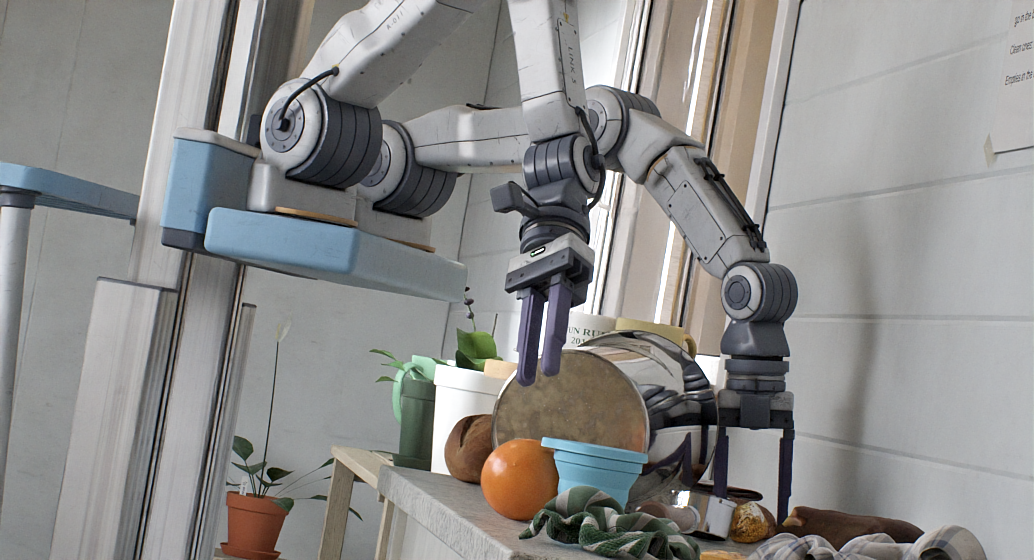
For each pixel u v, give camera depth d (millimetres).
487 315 6377
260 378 7126
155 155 3081
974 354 2611
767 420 2912
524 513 2472
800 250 3389
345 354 7157
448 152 3238
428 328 7186
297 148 2920
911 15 3057
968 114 2768
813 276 3300
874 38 3205
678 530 2267
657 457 2777
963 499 2568
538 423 2771
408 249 3089
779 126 3629
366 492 7160
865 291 3049
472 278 6804
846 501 2976
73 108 7071
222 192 2976
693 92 4346
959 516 2571
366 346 7164
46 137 7061
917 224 2885
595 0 5521
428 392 5034
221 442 3300
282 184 2934
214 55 3075
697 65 4352
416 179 3282
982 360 2583
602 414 2750
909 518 2730
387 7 2888
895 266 2943
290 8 3161
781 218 3523
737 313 2934
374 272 2955
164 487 3261
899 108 3039
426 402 5038
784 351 2944
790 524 2477
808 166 3424
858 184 3160
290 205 2942
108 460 3007
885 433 2870
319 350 7148
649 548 2231
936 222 2815
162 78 3086
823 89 3417
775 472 3320
